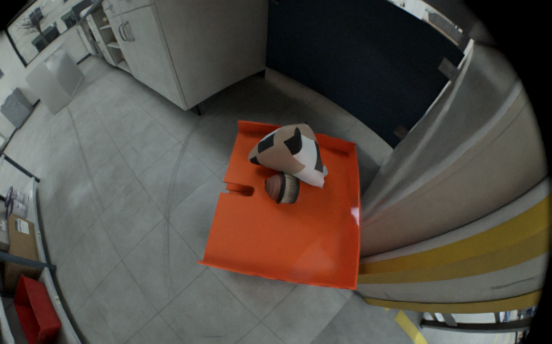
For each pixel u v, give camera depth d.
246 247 0.367
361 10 0.328
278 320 0.654
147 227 0.785
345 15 0.399
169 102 1.057
